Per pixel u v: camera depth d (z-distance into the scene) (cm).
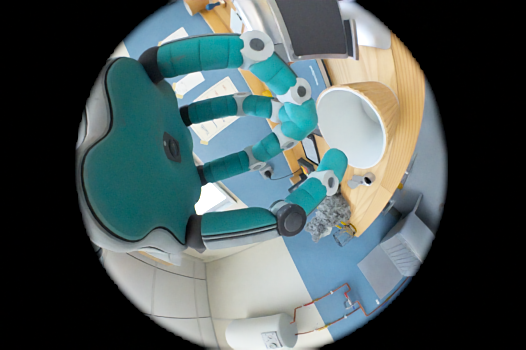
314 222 43.1
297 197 5.8
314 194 5.7
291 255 99.7
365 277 43.2
